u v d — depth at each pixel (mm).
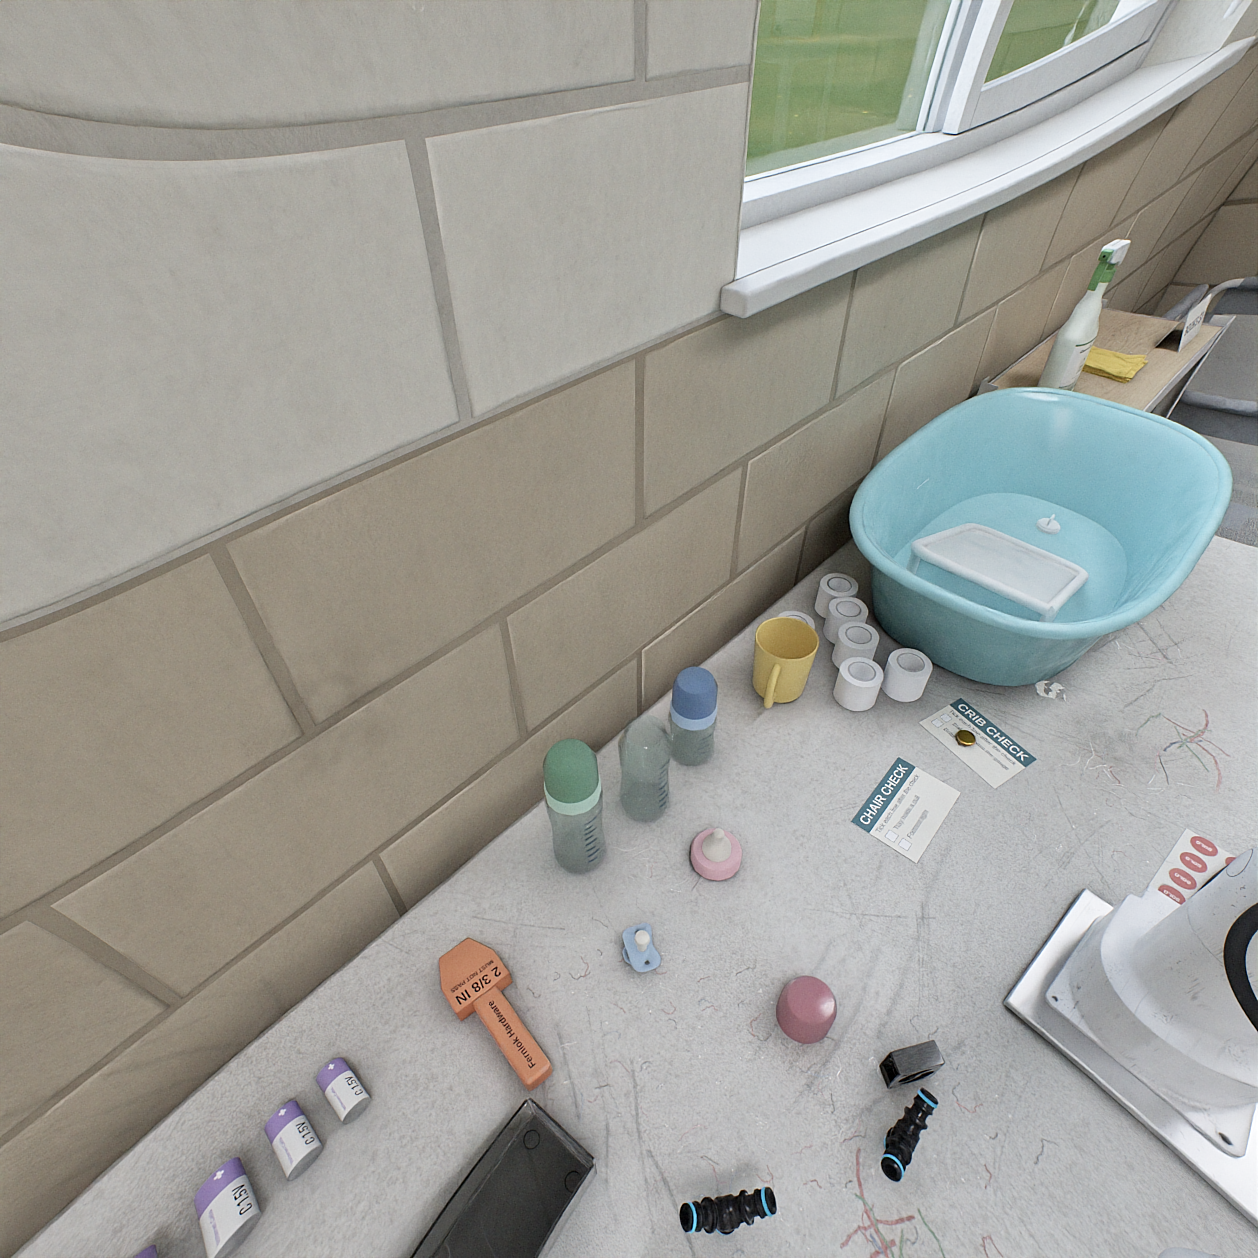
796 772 910
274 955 703
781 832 849
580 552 760
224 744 543
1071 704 992
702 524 925
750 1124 636
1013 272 1343
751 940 757
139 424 398
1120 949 662
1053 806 874
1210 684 1020
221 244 387
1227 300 2440
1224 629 1103
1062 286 1632
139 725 484
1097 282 1292
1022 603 949
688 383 759
